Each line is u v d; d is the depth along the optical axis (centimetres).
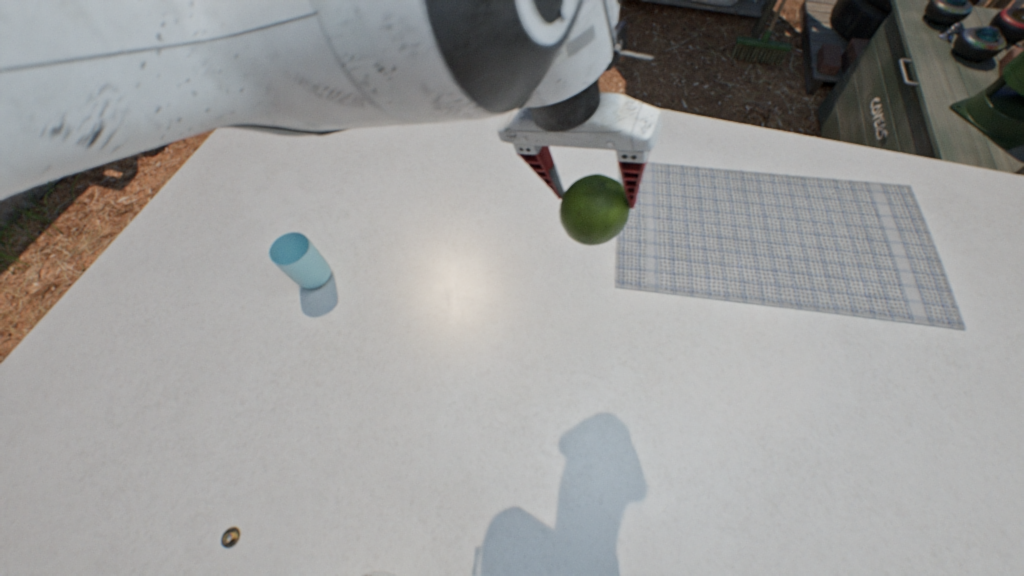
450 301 75.8
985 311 74.1
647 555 56.8
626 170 33.6
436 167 91.7
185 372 69.7
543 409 66.4
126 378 69.2
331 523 58.9
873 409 66.0
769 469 61.9
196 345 72.0
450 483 61.3
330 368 69.8
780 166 91.2
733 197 86.6
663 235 82.1
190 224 84.6
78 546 57.8
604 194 37.8
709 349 71.0
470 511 59.5
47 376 69.5
